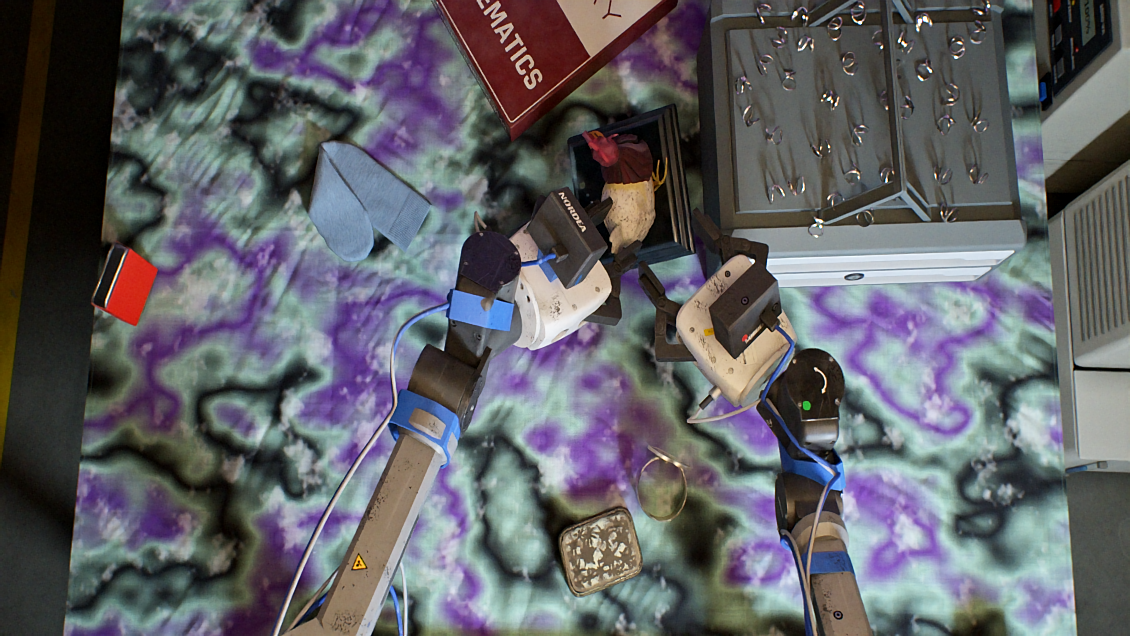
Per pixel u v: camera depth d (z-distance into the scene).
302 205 1.327
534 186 1.331
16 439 2.045
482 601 1.240
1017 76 1.358
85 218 2.124
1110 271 1.738
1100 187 1.777
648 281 1.075
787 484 0.970
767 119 1.186
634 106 1.350
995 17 1.220
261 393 1.284
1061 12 1.738
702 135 1.313
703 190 1.314
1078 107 1.734
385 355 1.293
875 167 1.175
